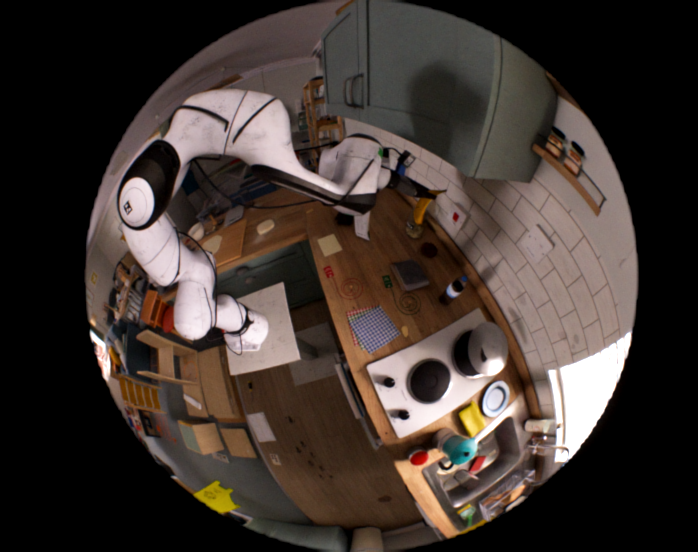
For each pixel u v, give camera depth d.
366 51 0.177
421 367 0.491
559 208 0.208
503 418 0.344
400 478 0.703
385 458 0.848
